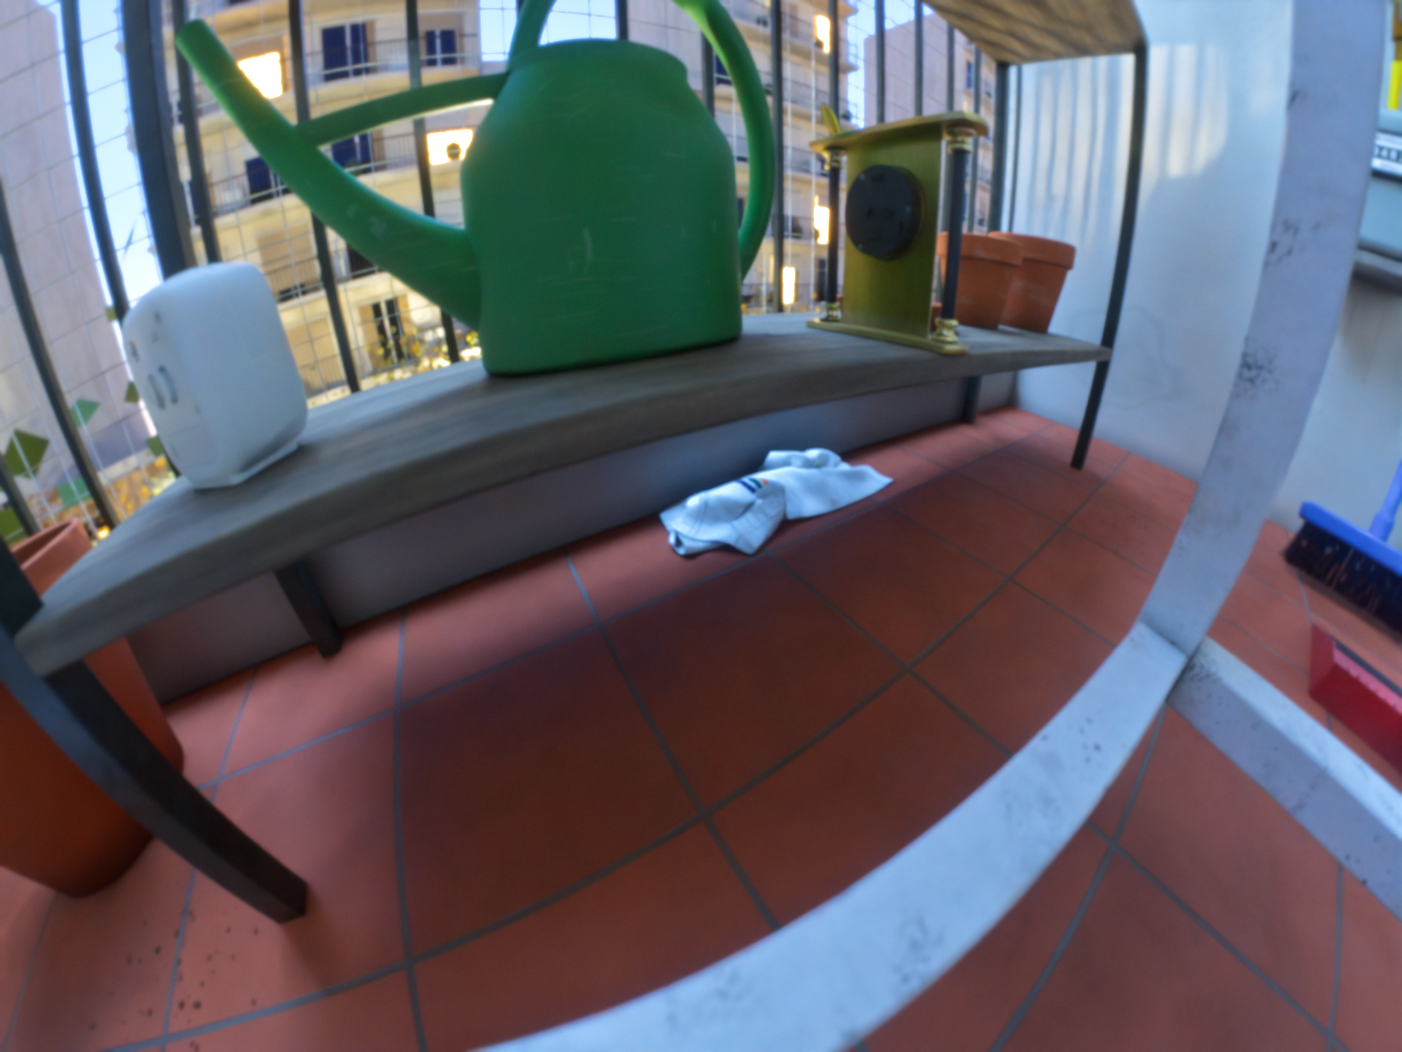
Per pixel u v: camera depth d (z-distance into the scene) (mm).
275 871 153
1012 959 158
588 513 499
